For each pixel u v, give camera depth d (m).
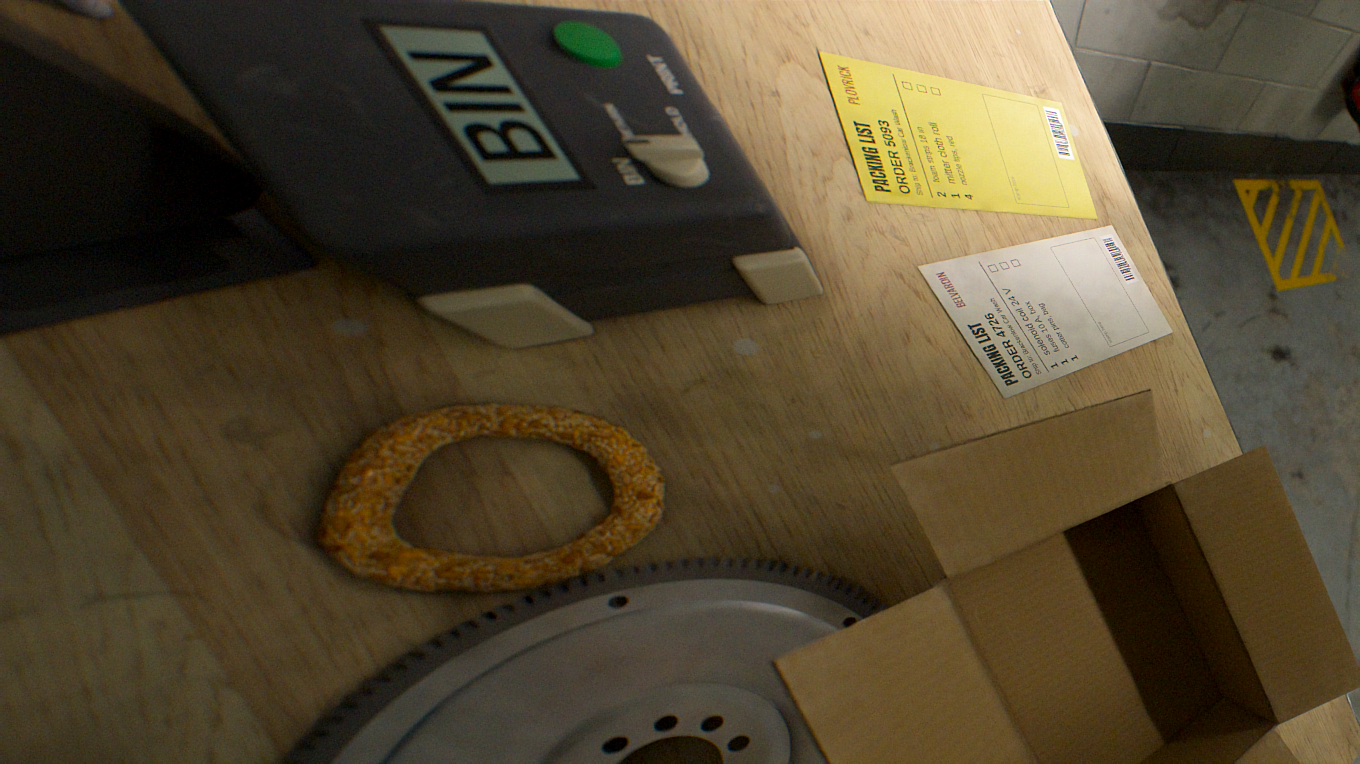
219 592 0.239
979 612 0.415
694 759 0.316
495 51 0.247
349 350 0.269
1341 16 1.310
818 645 0.242
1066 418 0.330
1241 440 1.653
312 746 0.242
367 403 0.270
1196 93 1.366
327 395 0.263
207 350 0.247
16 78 0.187
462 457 0.284
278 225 0.263
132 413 0.234
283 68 0.213
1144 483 0.400
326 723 0.245
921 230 0.441
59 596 0.219
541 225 0.249
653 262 0.296
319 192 0.213
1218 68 1.311
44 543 0.219
